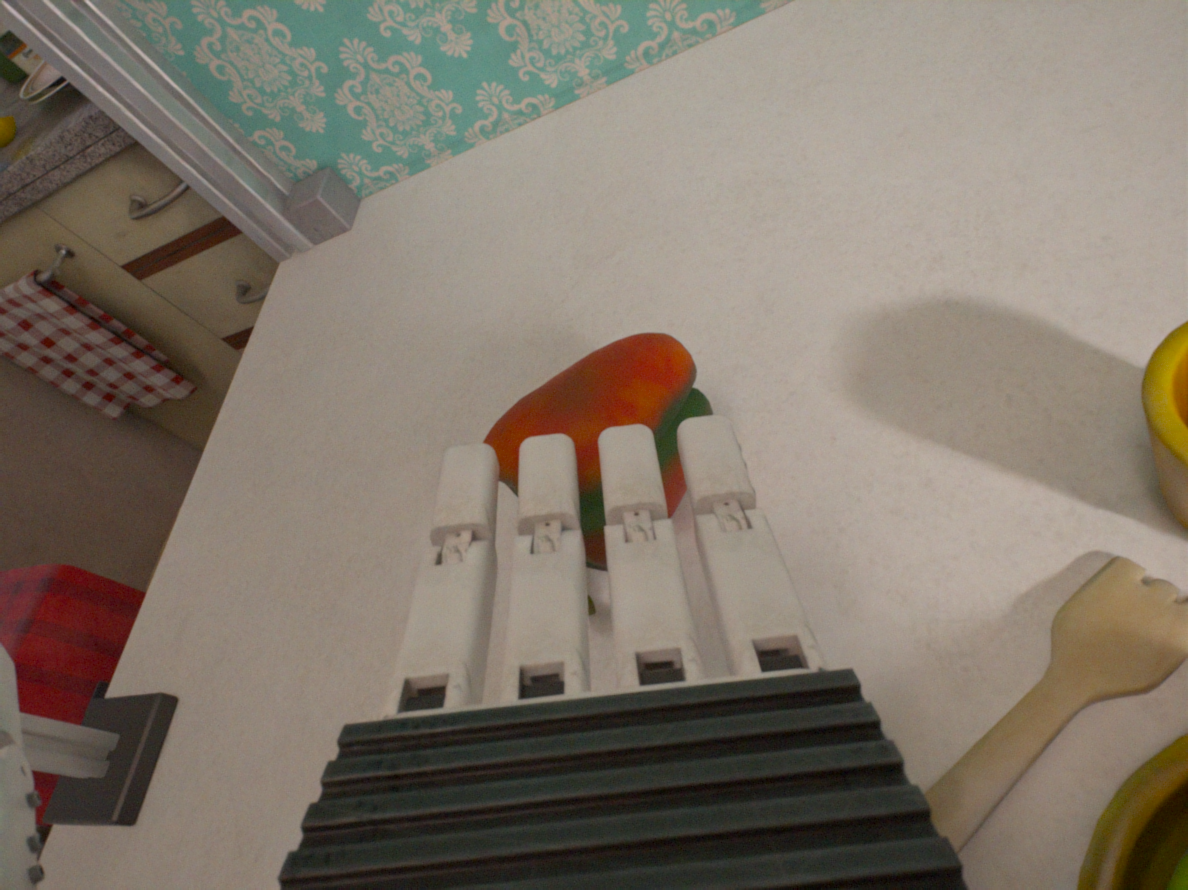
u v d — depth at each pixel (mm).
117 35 472
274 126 539
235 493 458
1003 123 321
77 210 952
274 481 445
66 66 466
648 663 137
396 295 488
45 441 1229
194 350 1193
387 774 94
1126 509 223
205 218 948
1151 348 243
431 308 460
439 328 445
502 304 427
